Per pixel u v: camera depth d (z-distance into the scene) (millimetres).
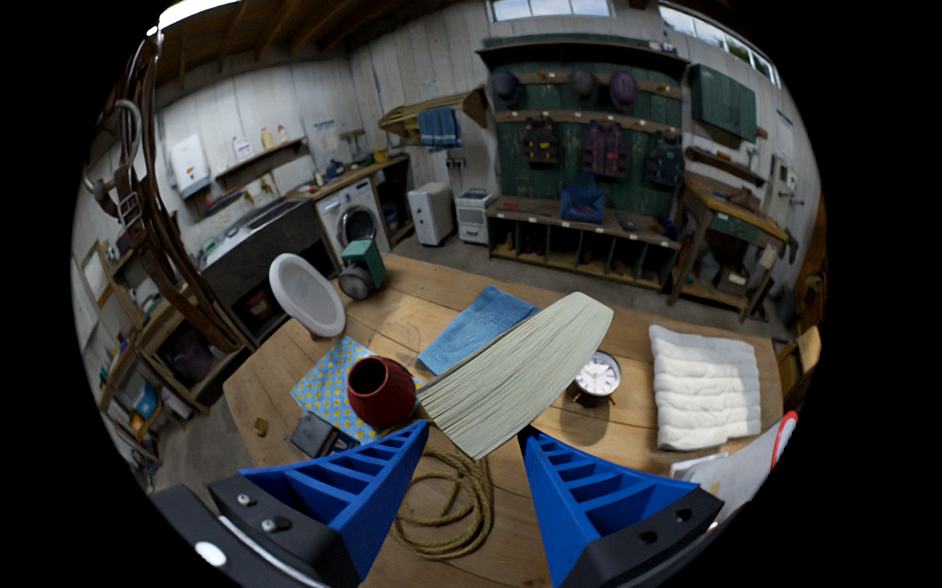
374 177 2103
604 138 1247
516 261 1993
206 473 477
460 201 2102
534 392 90
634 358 354
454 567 129
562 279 1727
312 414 272
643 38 679
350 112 2240
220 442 747
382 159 2214
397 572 117
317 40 1477
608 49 846
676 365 282
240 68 980
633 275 1473
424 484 255
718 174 856
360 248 636
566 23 932
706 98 550
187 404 783
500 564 125
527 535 161
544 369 97
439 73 1672
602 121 1259
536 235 2150
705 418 170
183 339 1001
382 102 2129
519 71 1358
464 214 2160
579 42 858
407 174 2564
